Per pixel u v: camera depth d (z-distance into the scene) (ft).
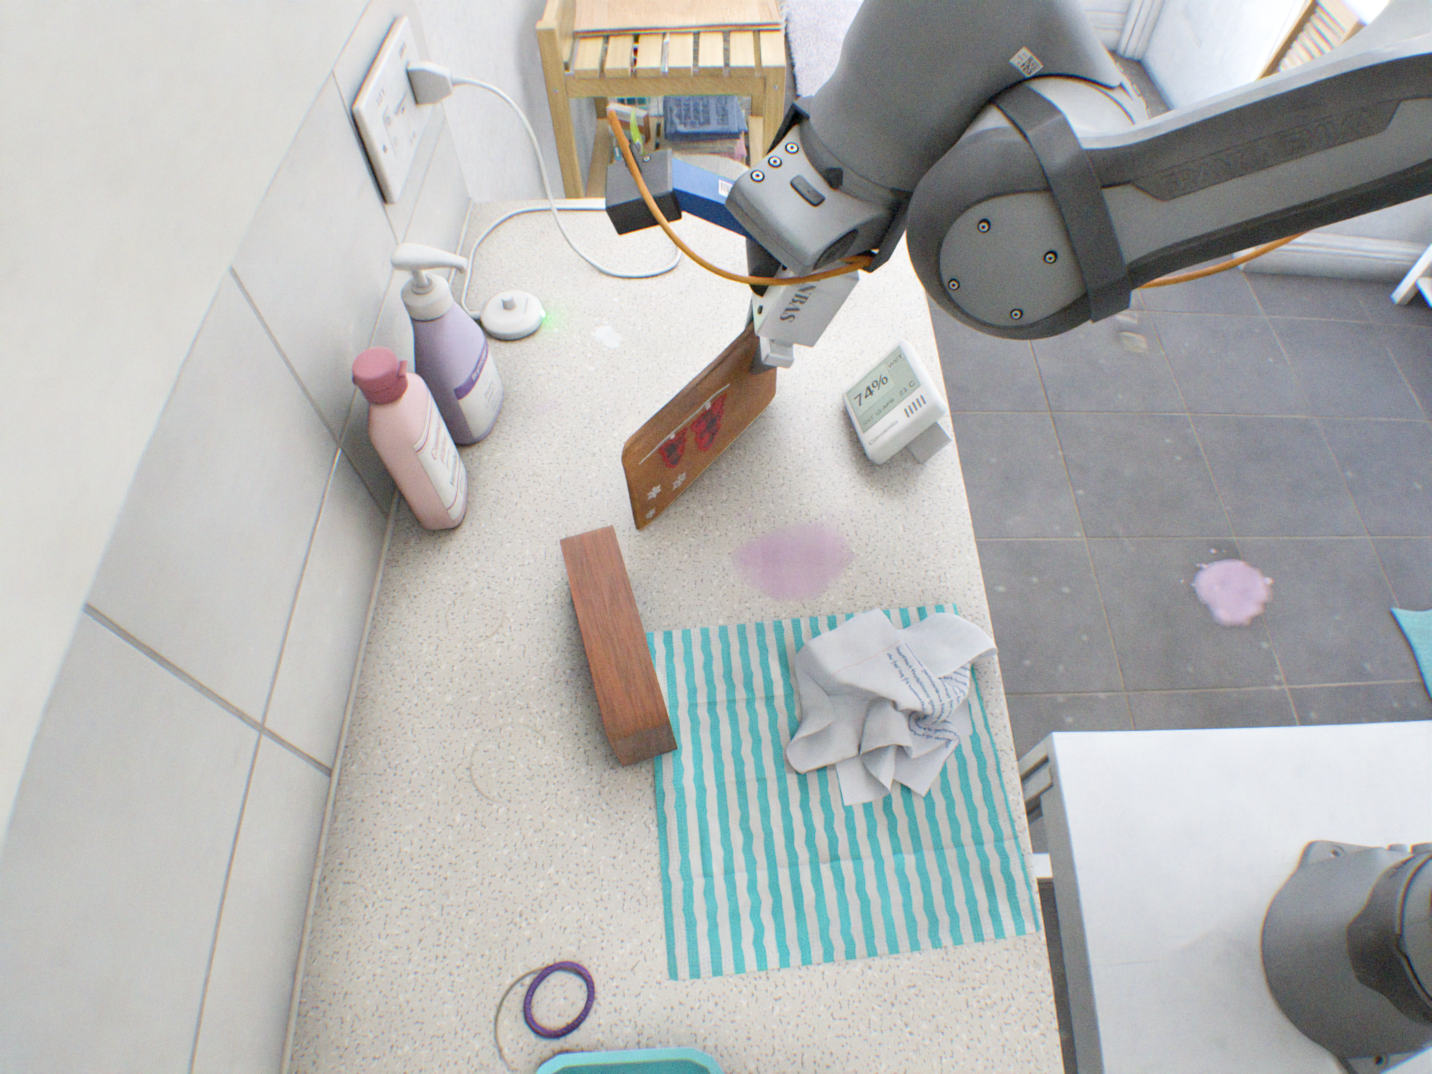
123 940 1.047
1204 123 0.935
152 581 1.161
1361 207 0.923
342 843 1.671
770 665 1.874
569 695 1.841
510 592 1.977
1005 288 1.145
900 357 2.106
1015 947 1.564
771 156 1.452
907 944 1.569
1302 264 6.589
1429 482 5.548
